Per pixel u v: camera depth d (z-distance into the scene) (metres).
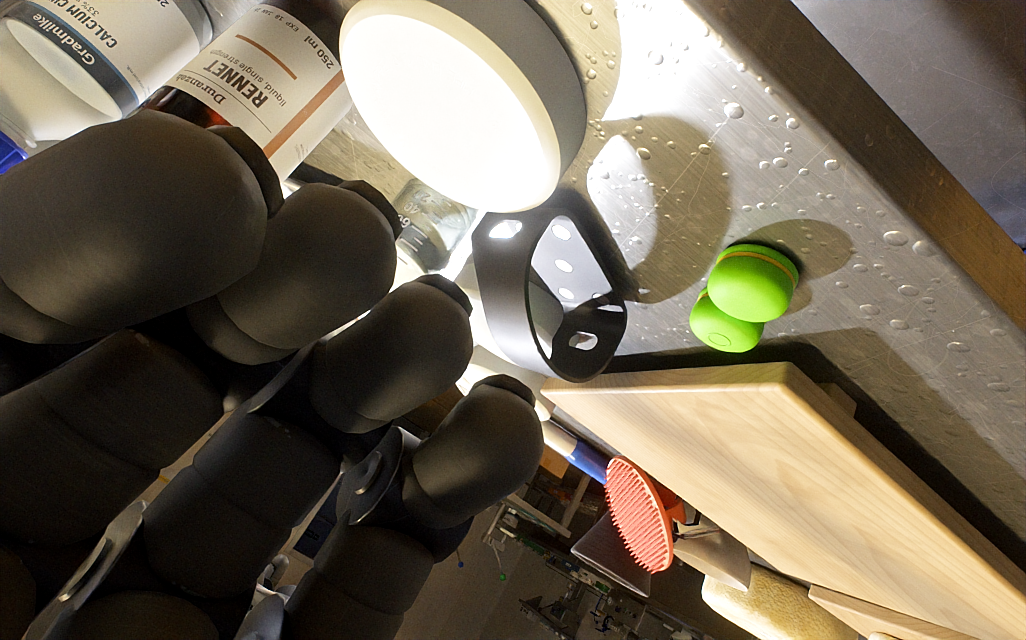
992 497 0.300
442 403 6.568
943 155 0.802
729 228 0.233
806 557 0.482
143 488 0.052
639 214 0.257
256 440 0.061
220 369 0.053
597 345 0.332
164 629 0.052
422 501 0.066
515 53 0.187
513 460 0.062
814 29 0.184
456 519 0.068
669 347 0.353
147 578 0.056
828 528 0.390
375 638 0.065
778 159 0.192
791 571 0.554
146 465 0.050
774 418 0.292
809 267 0.228
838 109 0.181
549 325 0.377
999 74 0.683
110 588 0.053
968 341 0.216
